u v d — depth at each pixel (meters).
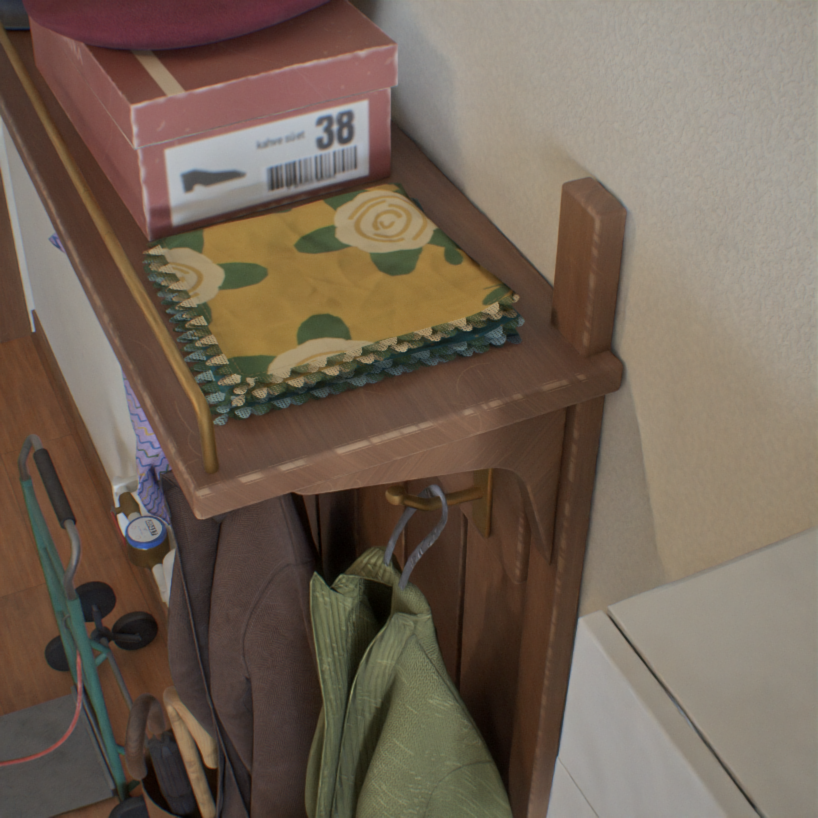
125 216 0.944
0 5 1.183
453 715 1.088
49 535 2.424
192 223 0.928
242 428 0.783
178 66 0.887
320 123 0.927
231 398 0.795
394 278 0.864
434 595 1.256
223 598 1.417
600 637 0.570
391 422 0.788
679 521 0.831
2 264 3.668
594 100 0.777
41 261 3.371
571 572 0.966
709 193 0.701
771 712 0.541
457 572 1.182
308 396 0.801
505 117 0.884
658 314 0.784
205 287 0.855
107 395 2.924
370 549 1.053
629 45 0.726
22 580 3.165
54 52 1.028
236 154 0.911
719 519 0.787
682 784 0.530
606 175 0.791
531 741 1.106
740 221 0.683
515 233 0.921
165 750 1.971
